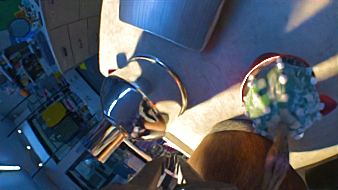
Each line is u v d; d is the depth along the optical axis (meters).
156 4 0.077
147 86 0.116
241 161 0.078
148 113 0.112
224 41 0.090
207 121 0.165
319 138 0.070
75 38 0.889
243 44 0.082
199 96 0.144
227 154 0.090
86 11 0.773
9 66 1.073
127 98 0.109
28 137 1.739
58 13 0.551
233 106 0.125
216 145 0.108
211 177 0.082
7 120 1.325
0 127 0.940
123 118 0.112
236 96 0.116
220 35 0.088
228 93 0.119
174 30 0.086
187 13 0.072
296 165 0.112
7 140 0.994
